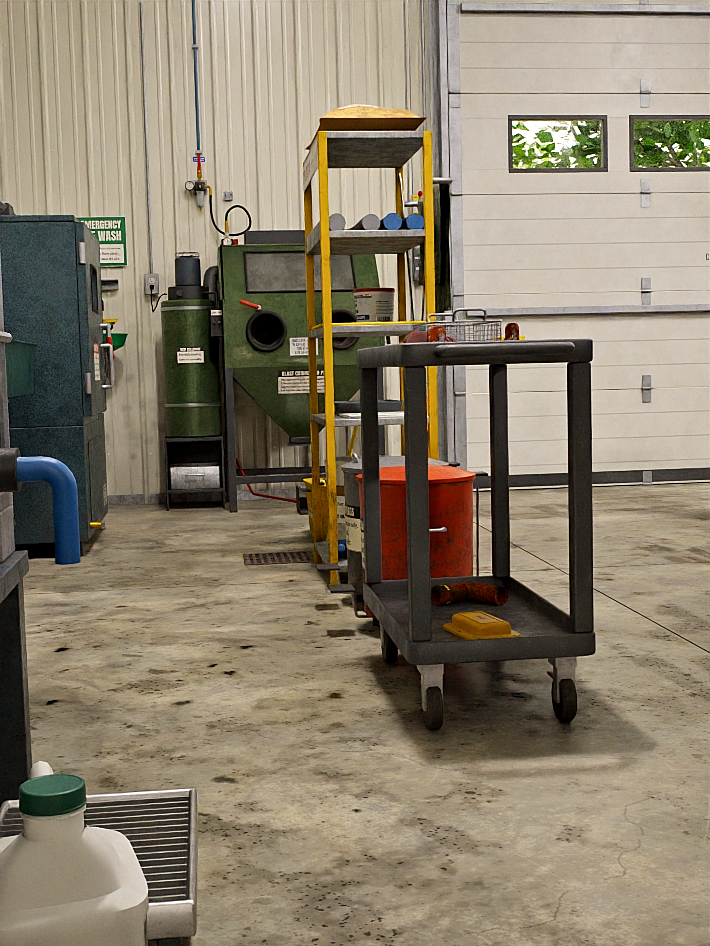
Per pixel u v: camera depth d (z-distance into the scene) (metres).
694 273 7.687
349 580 4.031
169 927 1.497
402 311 4.875
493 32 7.414
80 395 5.258
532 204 7.527
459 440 7.588
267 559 5.106
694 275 7.688
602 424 7.693
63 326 5.227
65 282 5.213
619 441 7.715
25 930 1.186
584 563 2.621
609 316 7.642
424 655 2.586
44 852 1.201
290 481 6.896
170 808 1.831
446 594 3.155
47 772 1.337
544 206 7.537
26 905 1.199
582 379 2.588
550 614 2.959
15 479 1.610
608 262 7.614
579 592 2.625
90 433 5.581
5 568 2.029
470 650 2.598
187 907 1.498
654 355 7.698
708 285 7.704
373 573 3.301
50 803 1.198
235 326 6.780
